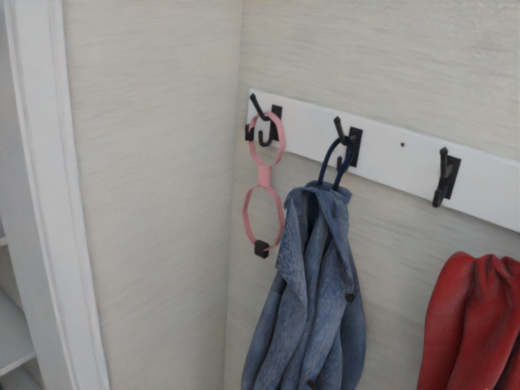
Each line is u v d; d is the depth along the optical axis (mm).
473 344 568
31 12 456
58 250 593
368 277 755
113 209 669
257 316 981
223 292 1006
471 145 577
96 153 610
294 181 791
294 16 682
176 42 654
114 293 730
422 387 664
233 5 721
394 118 635
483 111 553
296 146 741
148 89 644
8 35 460
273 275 905
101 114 594
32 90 489
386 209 691
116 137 628
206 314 981
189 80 703
